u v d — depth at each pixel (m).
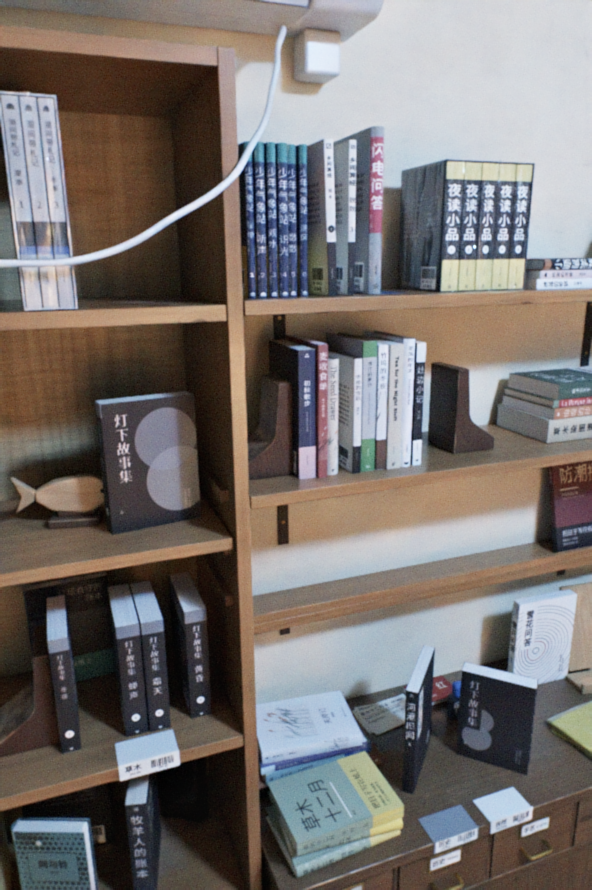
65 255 0.725
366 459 1.055
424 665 1.170
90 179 0.971
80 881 0.996
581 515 1.430
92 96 0.852
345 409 1.049
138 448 0.893
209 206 0.827
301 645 1.332
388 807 1.039
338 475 1.042
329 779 1.097
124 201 0.995
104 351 1.041
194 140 0.864
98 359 1.041
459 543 1.408
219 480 0.933
